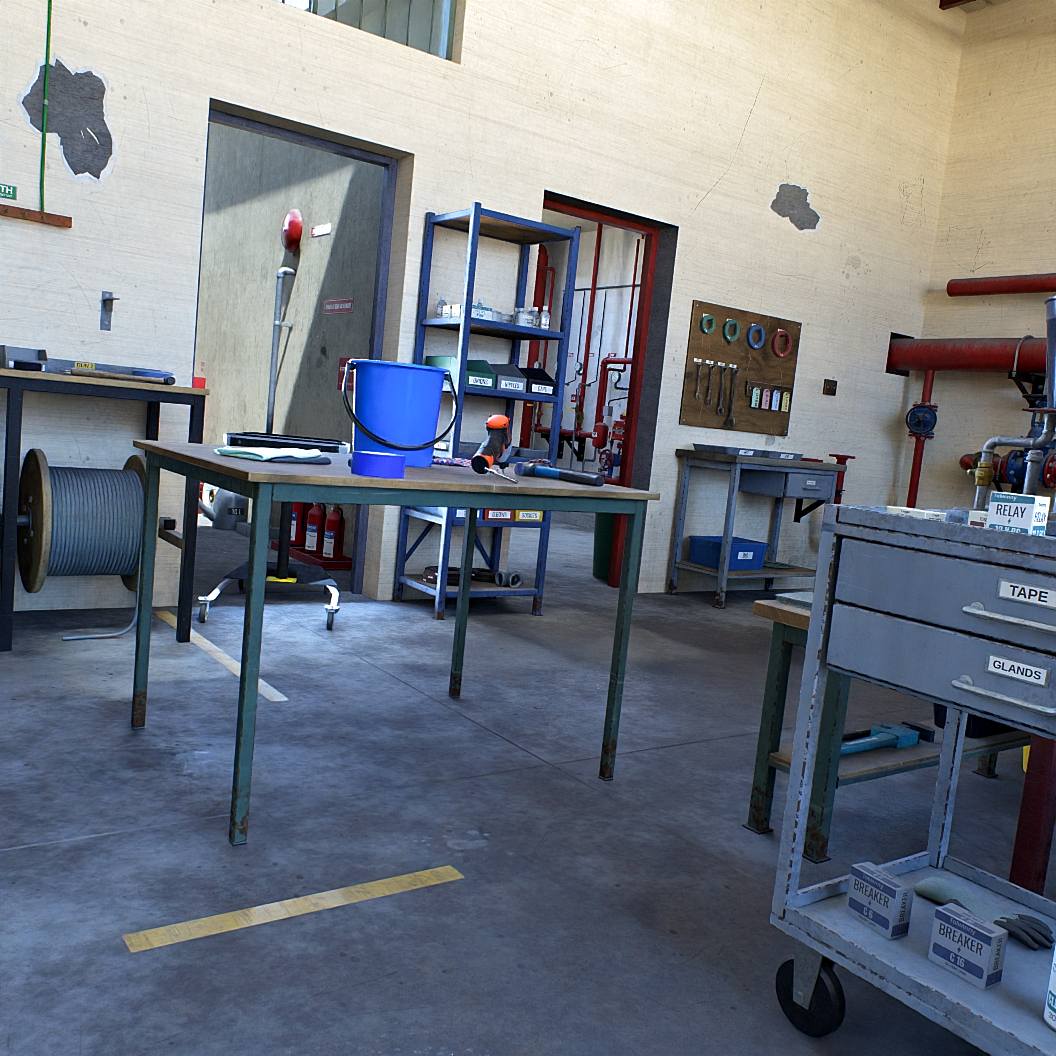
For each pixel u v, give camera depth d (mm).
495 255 4900
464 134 4703
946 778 1815
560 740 2947
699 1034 1562
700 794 2616
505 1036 1508
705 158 5612
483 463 2508
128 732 2651
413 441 2627
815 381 6448
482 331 4781
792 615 2274
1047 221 6341
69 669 3165
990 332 6633
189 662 3384
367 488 2105
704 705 3495
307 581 4561
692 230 5634
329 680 3336
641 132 5319
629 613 2603
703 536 5891
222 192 7650
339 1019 1509
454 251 4764
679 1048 1522
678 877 2111
